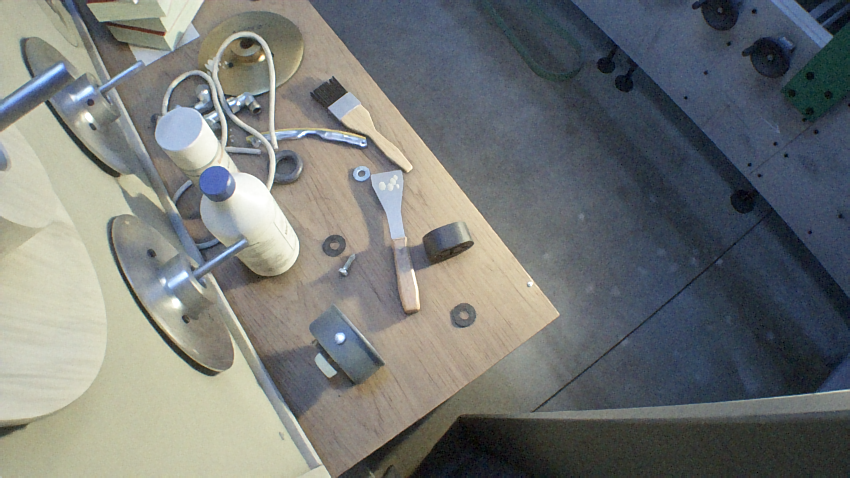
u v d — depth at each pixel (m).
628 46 1.836
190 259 0.487
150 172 0.709
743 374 1.623
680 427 0.254
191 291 0.450
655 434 0.289
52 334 0.212
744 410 0.204
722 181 1.881
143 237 0.471
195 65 0.898
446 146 1.921
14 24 0.466
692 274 1.749
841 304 1.708
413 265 0.768
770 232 1.808
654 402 1.595
